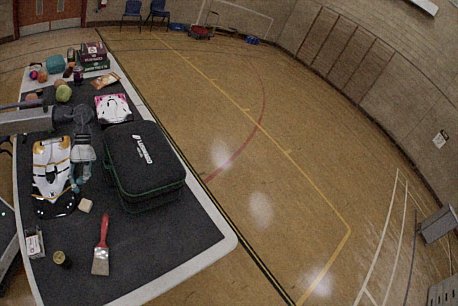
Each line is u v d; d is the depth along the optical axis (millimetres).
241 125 2652
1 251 696
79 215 610
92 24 3657
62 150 678
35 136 715
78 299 449
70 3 2948
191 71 3276
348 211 2323
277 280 1471
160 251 643
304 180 2380
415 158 5167
